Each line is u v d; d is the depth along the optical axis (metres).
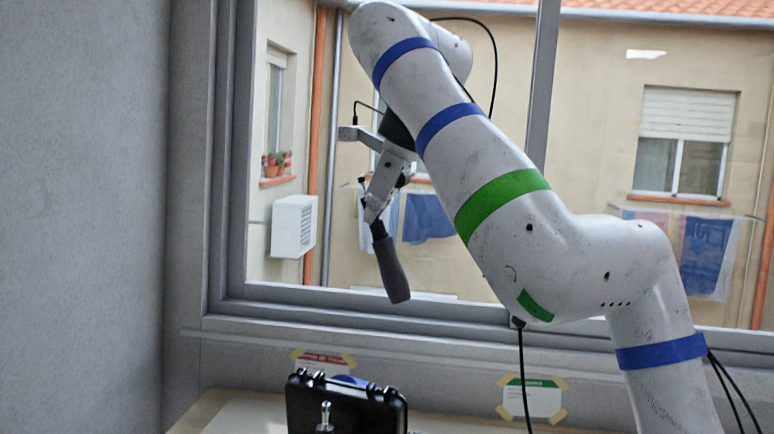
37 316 1.045
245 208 1.552
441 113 0.791
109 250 1.254
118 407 1.340
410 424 1.401
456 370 1.458
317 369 1.494
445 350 1.455
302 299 1.565
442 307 1.529
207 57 1.430
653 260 0.772
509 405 1.453
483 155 0.739
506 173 0.723
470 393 1.461
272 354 1.503
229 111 1.501
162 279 1.501
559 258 0.663
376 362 1.477
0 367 0.965
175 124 1.458
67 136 1.086
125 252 1.317
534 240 0.675
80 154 1.129
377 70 0.870
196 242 1.488
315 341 1.487
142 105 1.336
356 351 1.472
